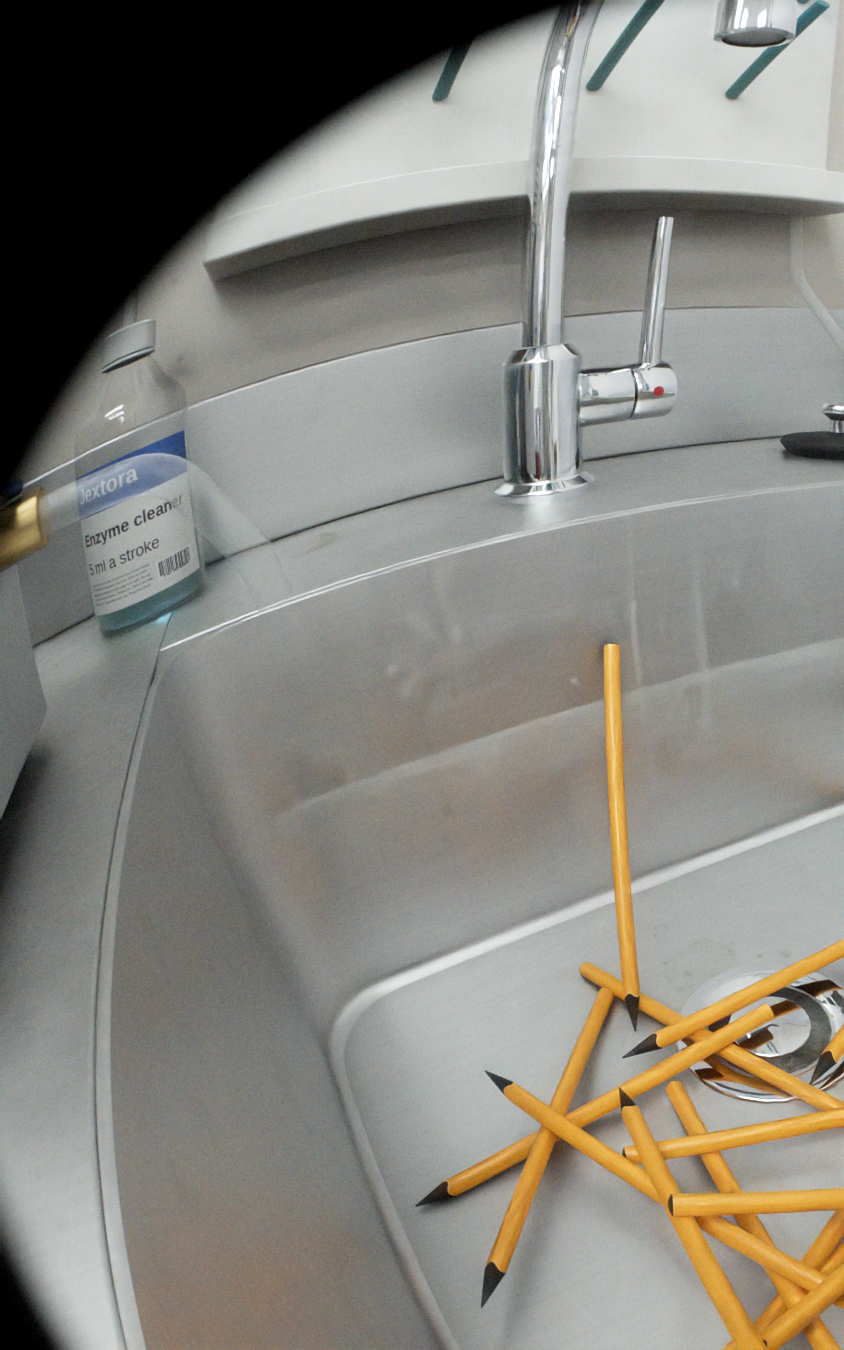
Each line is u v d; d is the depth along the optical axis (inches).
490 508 14.36
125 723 7.47
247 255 8.72
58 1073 3.54
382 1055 13.48
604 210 14.54
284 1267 5.42
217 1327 3.46
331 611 11.14
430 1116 12.60
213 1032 6.69
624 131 12.80
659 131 13.24
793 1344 10.17
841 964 16.21
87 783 6.37
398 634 12.11
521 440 13.88
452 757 13.81
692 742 16.94
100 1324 2.37
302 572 11.78
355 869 13.47
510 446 14.04
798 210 16.27
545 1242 11.07
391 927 14.46
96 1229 2.81
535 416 13.60
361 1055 13.41
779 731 18.18
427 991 14.84
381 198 9.47
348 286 12.11
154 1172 3.78
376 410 14.06
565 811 15.84
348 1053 13.40
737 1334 8.45
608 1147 11.43
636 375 14.51
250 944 10.31
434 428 15.22
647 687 15.68
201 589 11.81
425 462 15.57
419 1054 13.62
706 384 18.68
